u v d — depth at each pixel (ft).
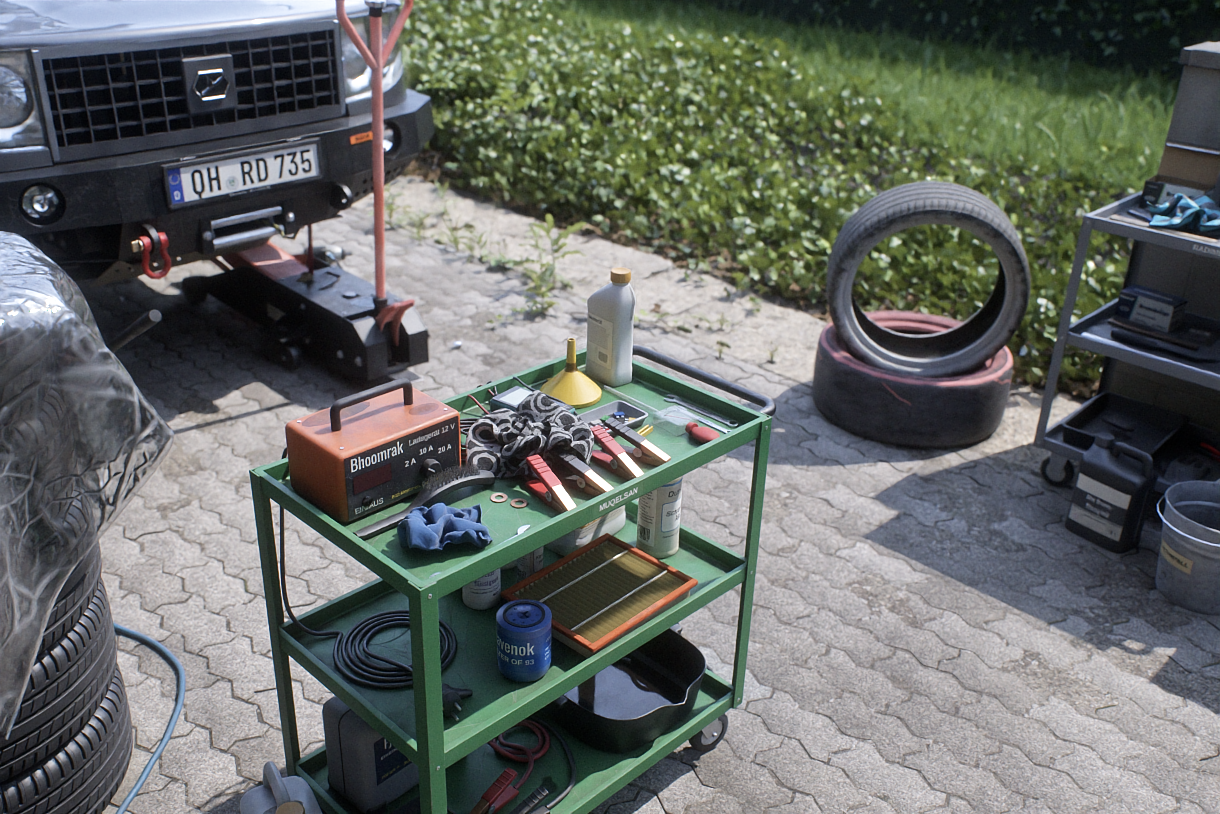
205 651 8.879
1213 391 11.686
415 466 6.076
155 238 10.817
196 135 11.460
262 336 14.410
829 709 8.490
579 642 6.517
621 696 7.881
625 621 6.764
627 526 7.908
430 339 14.487
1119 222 10.217
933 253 16.354
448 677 6.438
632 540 7.751
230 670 8.688
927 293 15.591
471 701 6.265
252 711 8.293
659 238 18.562
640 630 6.706
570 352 7.166
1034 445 11.434
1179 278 11.589
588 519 5.971
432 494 5.968
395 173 13.257
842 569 10.146
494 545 5.758
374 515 5.978
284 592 6.664
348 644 6.633
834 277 12.193
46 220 10.469
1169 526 9.657
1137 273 11.696
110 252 11.277
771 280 16.523
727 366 14.000
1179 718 8.514
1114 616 9.636
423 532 5.541
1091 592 9.941
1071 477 11.423
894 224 11.757
